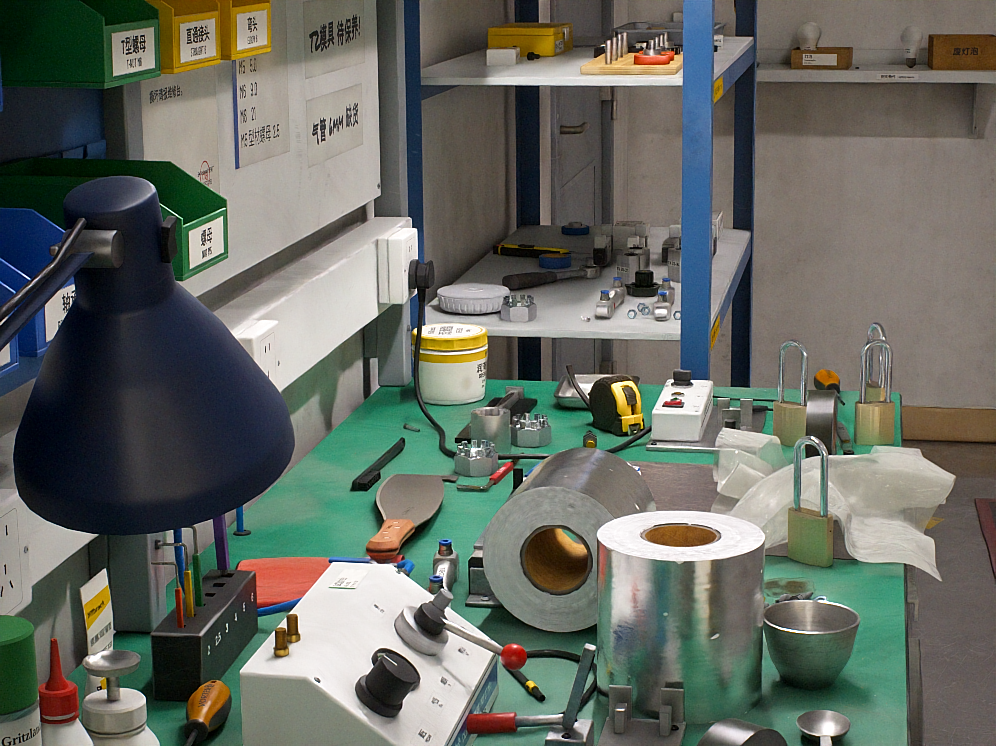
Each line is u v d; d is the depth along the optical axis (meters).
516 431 2.461
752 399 2.515
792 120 5.537
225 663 1.725
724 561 1.586
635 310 2.941
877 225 5.556
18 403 1.666
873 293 5.600
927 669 3.943
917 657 1.958
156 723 1.623
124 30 1.316
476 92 3.509
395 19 2.675
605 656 1.641
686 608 1.588
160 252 1.064
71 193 1.059
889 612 1.863
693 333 2.824
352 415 2.631
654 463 2.379
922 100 5.459
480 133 3.555
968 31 5.396
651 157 5.634
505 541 1.815
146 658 1.768
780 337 5.677
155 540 1.826
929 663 3.974
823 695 1.666
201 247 1.481
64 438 1.072
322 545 2.084
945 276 5.552
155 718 1.634
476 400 2.695
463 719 1.532
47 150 1.608
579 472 1.839
